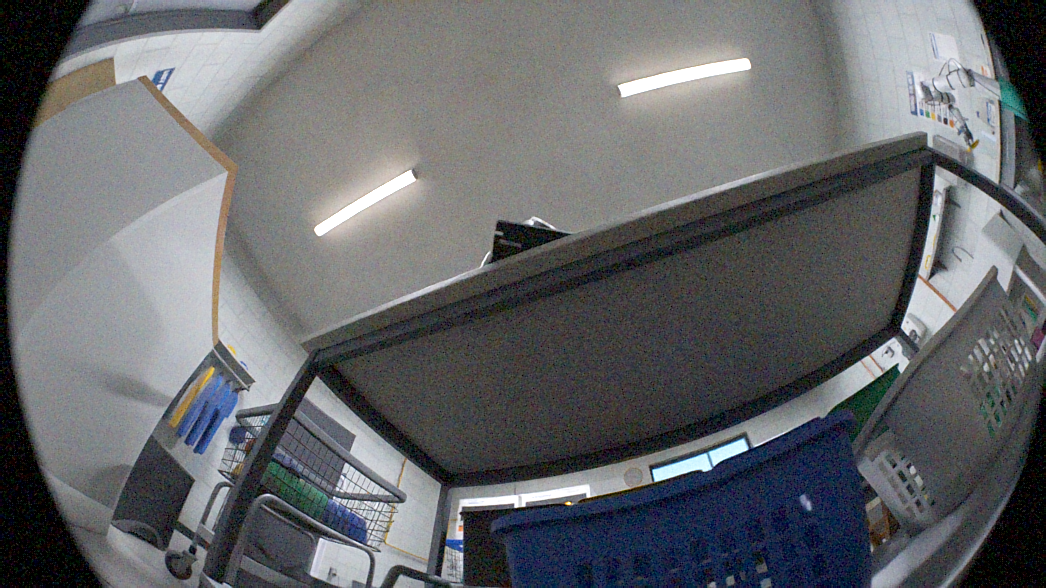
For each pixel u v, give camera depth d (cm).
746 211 47.5
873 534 59.5
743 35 169.7
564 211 260.5
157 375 43.6
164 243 35.3
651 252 49.9
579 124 222.8
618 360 69.6
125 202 22.4
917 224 45.4
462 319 57.5
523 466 95.9
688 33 177.0
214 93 127.9
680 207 50.8
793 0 137.8
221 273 235.0
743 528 24.0
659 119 217.2
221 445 176.6
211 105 137.7
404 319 64.1
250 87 163.7
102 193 17.2
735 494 27.5
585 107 215.7
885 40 79.8
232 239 256.2
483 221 265.8
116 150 20.5
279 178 237.6
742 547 22.4
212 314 69.7
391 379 74.6
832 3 108.5
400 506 365.8
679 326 64.5
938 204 91.0
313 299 311.6
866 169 40.3
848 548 14.3
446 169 242.0
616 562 49.1
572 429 84.2
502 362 70.0
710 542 24.7
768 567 32.5
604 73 200.9
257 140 214.9
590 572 48.6
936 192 90.7
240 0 76.7
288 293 308.1
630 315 62.9
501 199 255.7
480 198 255.2
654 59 191.9
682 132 221.2
